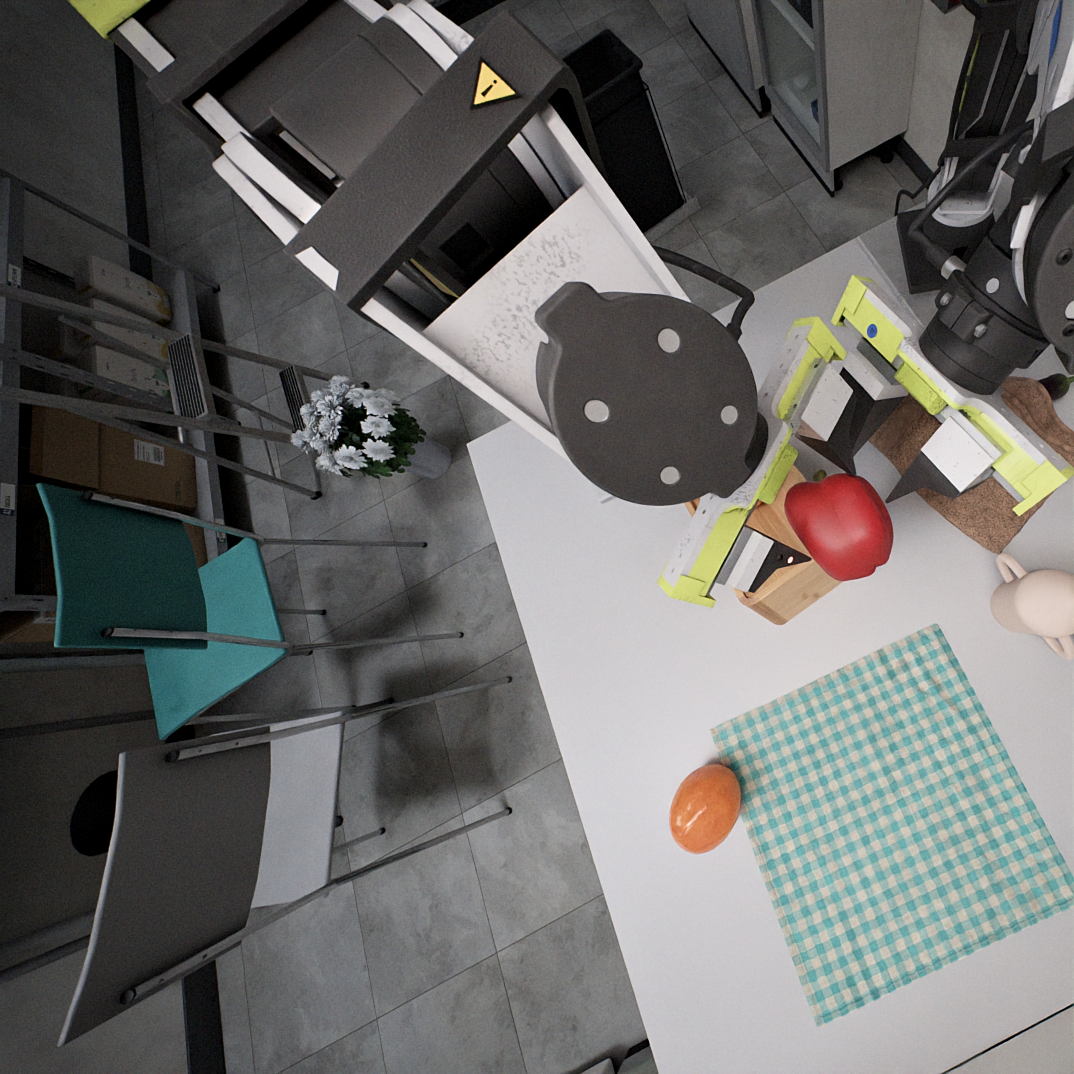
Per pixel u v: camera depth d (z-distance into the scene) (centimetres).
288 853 98.1
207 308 211.1
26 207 189.7
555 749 140.1
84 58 247.6
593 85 151.0
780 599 45.9
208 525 108.9
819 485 30.1
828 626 52.3
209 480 169.7
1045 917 42.9
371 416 148.2
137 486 153.9
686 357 11.4
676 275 179.8
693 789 43.6
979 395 22.4
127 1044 118.7
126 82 263.4
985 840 45.1
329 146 10.0
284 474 180.8
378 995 129.4
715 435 13.0
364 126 10.2
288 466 181.5
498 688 147.3
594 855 49.5
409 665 153.4
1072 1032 39.1
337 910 136.7
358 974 131.5
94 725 135.2
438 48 10.3
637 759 51.4
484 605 155.2
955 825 45.7
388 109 10.2
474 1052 122.9
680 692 52.6
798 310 63.5
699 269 20.6
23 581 132.8
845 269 64.2
